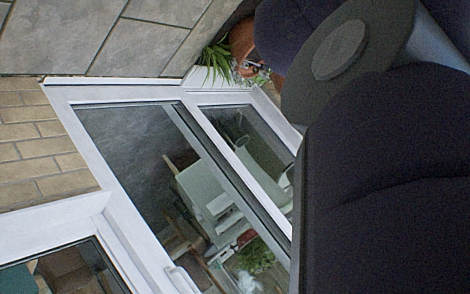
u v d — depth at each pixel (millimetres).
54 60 1536
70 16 1417
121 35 1682
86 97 1728
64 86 1684
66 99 1638
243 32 2105
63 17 1398
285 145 2840
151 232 1455
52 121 1435
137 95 1985
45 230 1201
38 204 1170
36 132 1350
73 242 1262
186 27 1940
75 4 1388
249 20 2149
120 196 1477
